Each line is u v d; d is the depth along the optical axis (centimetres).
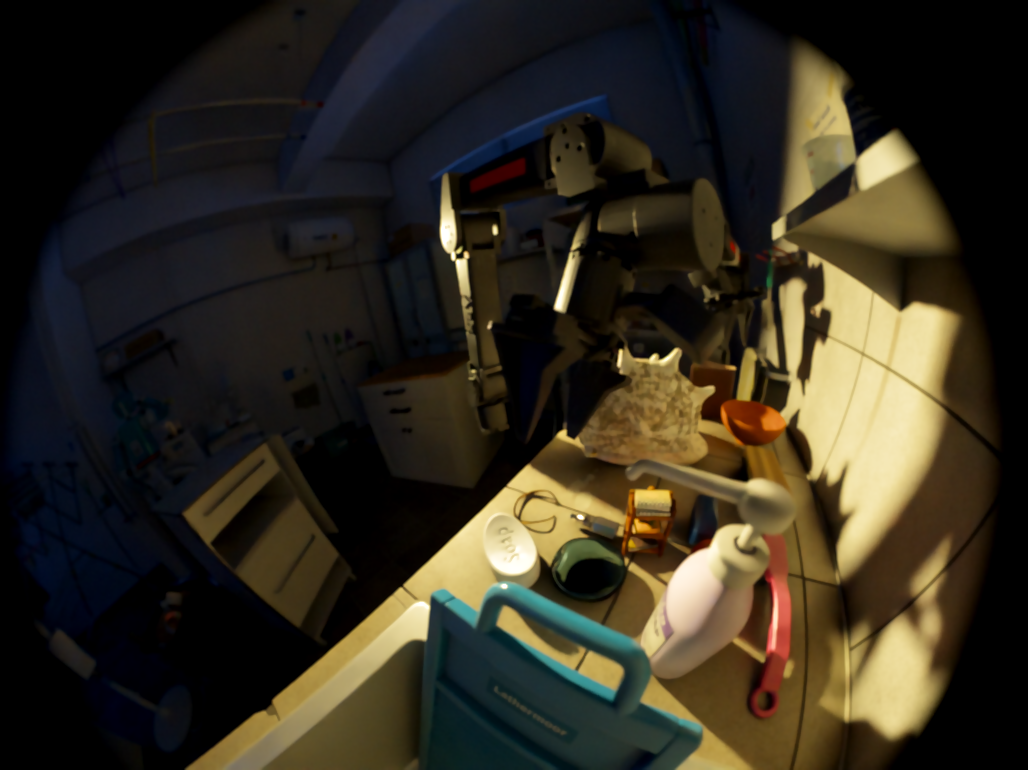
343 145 135.2
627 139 11.0
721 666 13.3
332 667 18.4
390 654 19.8
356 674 17.9
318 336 228.4
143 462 77.4
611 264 15.9
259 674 72.1
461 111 125.2
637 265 15.9
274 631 93.6
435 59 67.8
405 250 201.6
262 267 162.9
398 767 21.0
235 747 8.8
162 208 59.7
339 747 14.6
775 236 12.6
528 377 18.4
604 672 16.2
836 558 14.7
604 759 9.8
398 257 202.7
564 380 175.2
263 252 158.1
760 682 10.3
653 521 23.7
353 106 73.3
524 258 180.1
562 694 11.3
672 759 6.8
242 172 96.0
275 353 198.2
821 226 7.9
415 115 125.3
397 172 192.8
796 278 29.7
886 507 8.9
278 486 91.6
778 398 43.8
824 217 6.5
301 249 166.6
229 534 74.6
